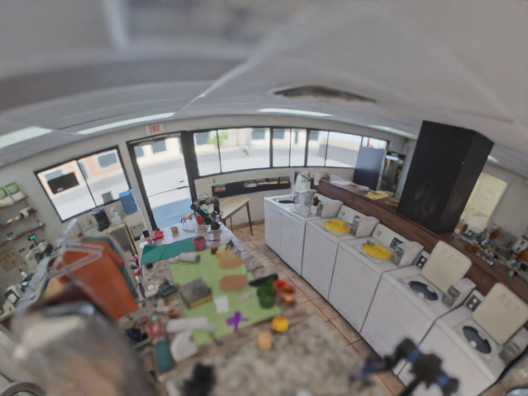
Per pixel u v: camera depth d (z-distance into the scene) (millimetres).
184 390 1114
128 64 408
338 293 2718
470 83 413
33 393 1463
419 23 229
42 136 980
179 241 2247
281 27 287
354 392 1234
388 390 2302
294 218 2766
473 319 1701
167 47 358
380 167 3819
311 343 1417
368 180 4272
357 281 2321
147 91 727
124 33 243
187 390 1111
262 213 4450
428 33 251
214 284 1747
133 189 2787
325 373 1296
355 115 1998
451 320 1636
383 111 1347
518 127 608
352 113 1855
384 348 2382
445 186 1447
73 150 1876
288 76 720
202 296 1569
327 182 2662
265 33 311
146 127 2164
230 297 1652
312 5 230
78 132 1326
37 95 404
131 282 1626
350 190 2441
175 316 1526
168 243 2241
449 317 1656
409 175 1673
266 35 319
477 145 1107
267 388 1229
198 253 2063
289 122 3054
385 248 2203
